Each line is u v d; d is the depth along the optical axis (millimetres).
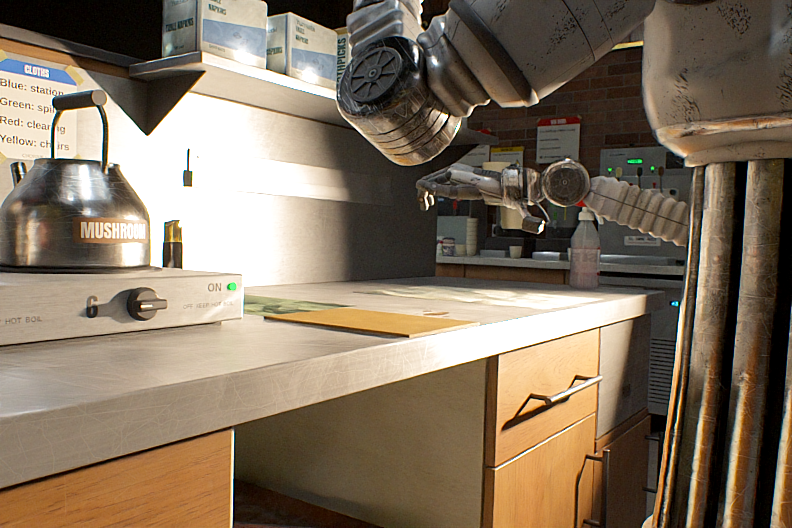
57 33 5241
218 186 1366
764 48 585
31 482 453
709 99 618
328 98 1354
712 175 651
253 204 1462
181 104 1302
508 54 555
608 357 1428
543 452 1159
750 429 619
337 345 720
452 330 862
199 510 568
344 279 1722
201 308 795
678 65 644
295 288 1454
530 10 541
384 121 600
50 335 651
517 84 572
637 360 1603
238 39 1209
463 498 1041
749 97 594
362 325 858
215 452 579
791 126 577
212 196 1372
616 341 1467
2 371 545
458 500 1047
